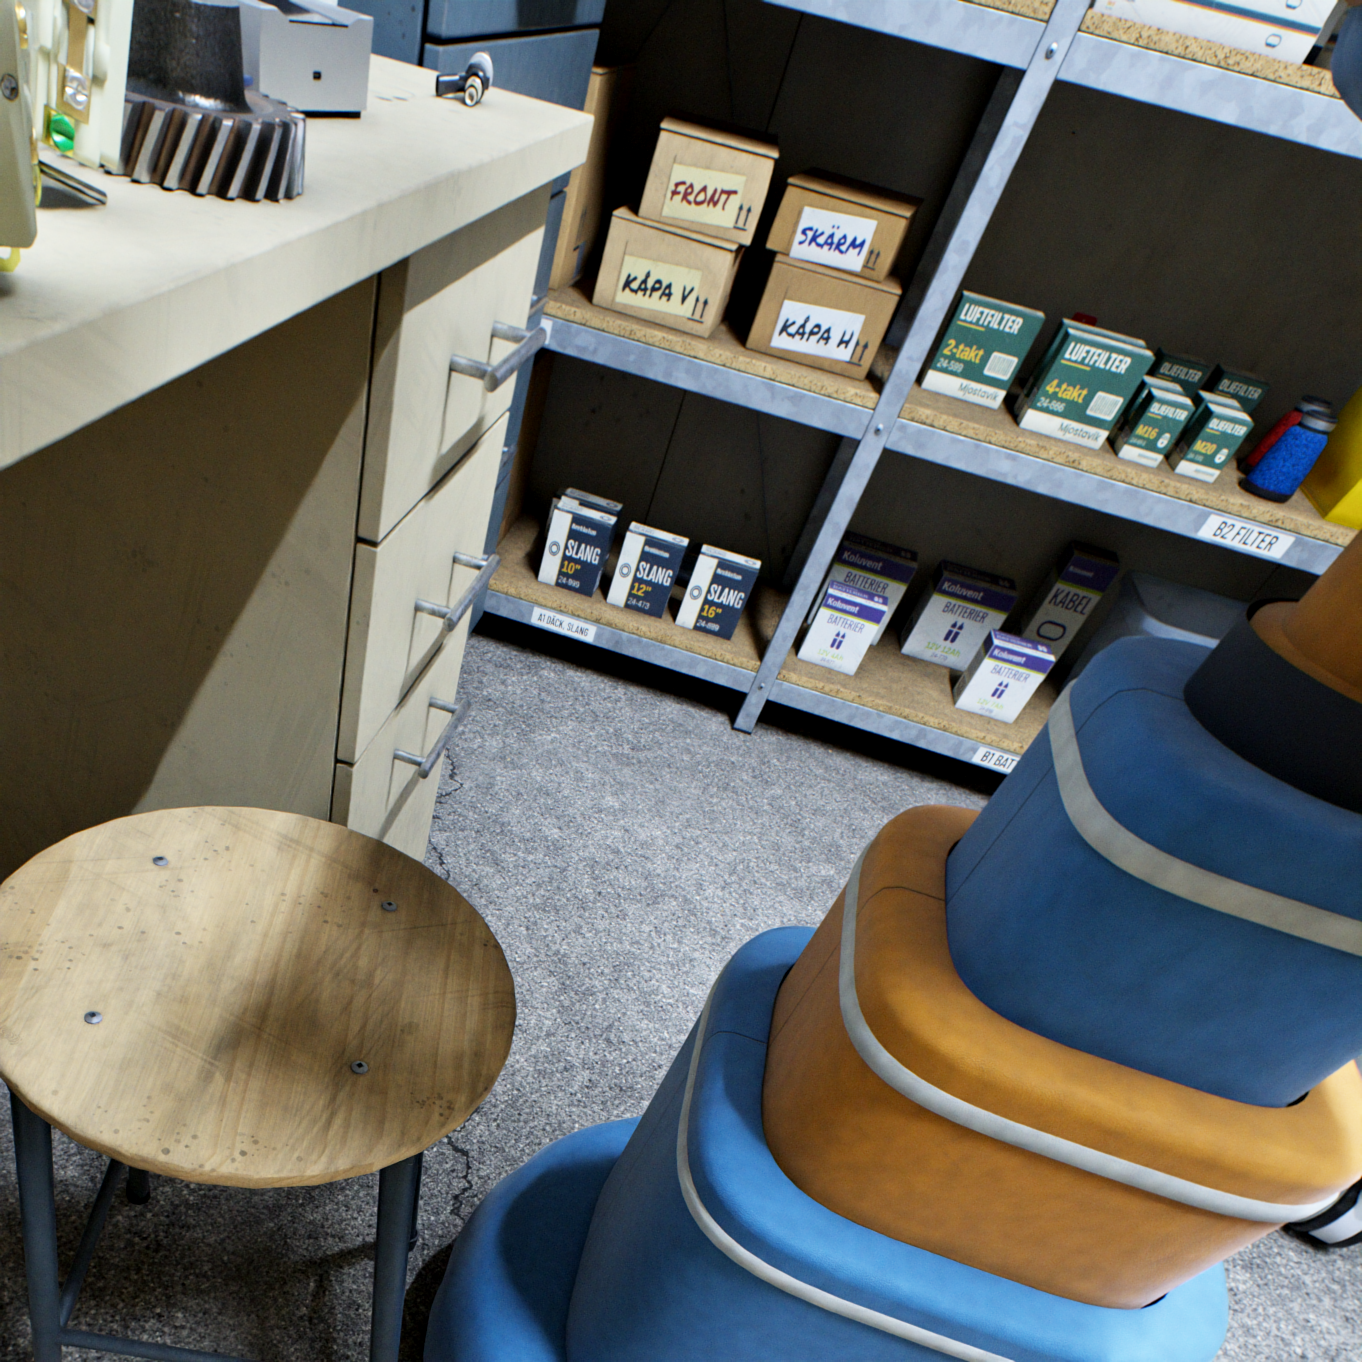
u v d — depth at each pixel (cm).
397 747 93.7
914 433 142.2
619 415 184.9
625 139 157.1
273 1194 104.4
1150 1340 50.8
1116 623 185.5
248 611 73.7
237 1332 94.3
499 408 85.9
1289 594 174.5
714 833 160.2
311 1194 105.2
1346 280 145.2
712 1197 53.8
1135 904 38.7
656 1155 64.6
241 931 54.9
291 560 69.8
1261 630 37.0
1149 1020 41.9
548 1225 84.4
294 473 65.4
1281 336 151.4
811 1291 52.6
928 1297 50.6
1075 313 150.1
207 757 84.9
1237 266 147.4
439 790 155.1
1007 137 118.5
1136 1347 50.4
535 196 74.1
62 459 69.4
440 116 62.2
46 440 28.7
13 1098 49.6
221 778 86.2
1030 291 156.0
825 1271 51.4
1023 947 42.6
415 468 69.2
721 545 195.9
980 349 142.2
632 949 138.8
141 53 37.9
